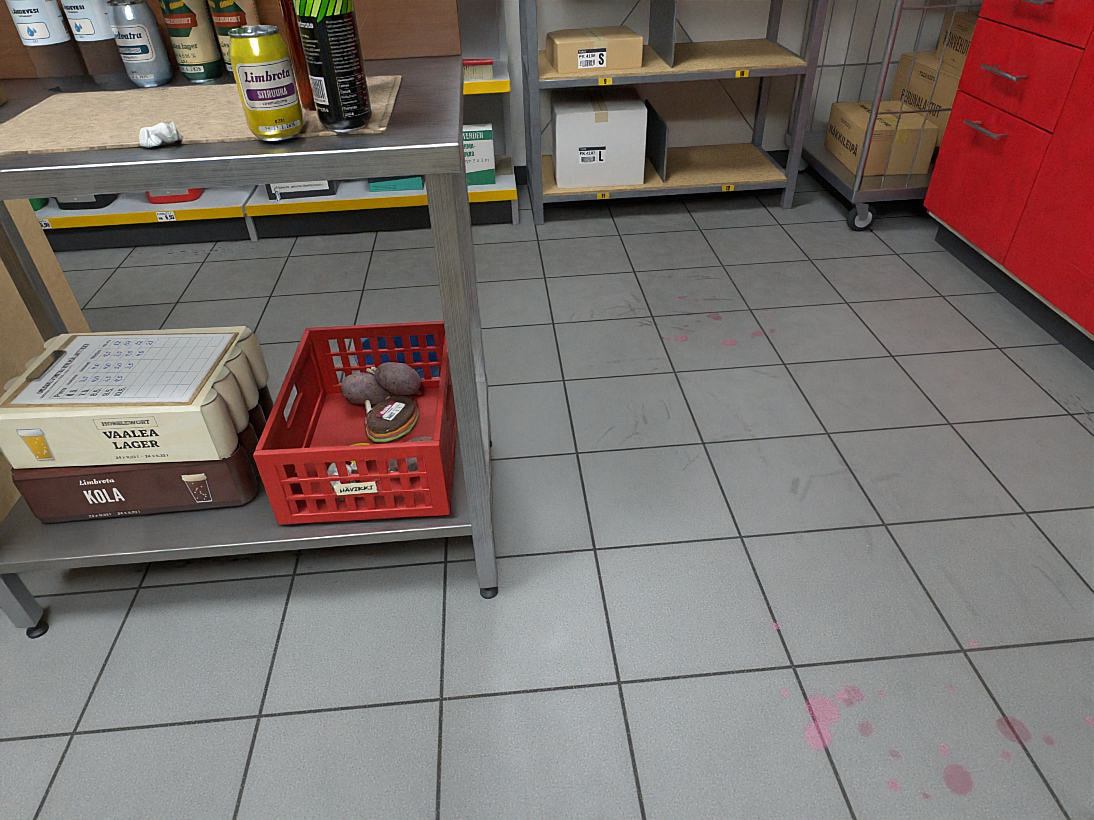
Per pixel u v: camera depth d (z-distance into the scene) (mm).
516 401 1880
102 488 1262
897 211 2764
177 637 1336
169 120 959
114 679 1270
